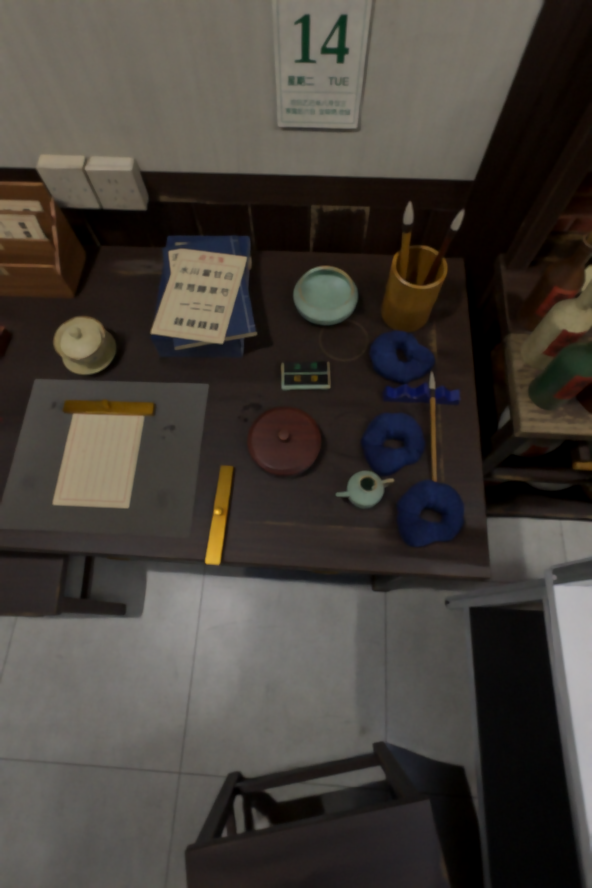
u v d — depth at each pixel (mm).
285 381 844
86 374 887
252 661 1432
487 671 1201
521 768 1123
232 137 779
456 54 647
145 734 1367
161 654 1444
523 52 641
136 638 1462
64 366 894
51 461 822
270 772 1327
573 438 844
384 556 754
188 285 868
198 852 862
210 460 819
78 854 1268
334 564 752
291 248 1005
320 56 655
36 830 1290
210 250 898
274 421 802
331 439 829
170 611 1490
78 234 1003
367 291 942
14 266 872
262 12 617
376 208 894
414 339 871
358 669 1418
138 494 798
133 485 804
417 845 859
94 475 811
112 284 962
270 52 659
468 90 689
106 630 1472
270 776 1243
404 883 840
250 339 907
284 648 1444
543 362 844
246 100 721
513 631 1234
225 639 1457
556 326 766
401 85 688
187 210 927
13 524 783
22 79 715
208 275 875
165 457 821
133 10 624
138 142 797
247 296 857
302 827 872
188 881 847
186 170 842
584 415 836
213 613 1485
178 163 830
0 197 850
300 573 1524
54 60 687
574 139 722
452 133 749
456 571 744
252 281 957
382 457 780
